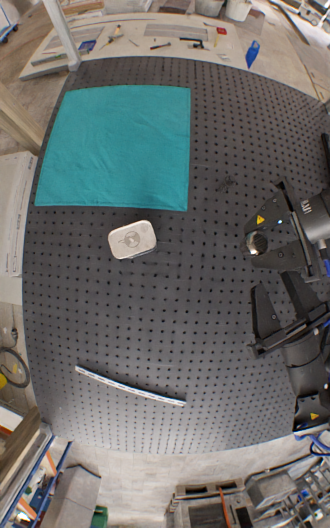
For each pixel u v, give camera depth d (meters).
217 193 0.396
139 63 0.396
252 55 0.920
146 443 0.396
